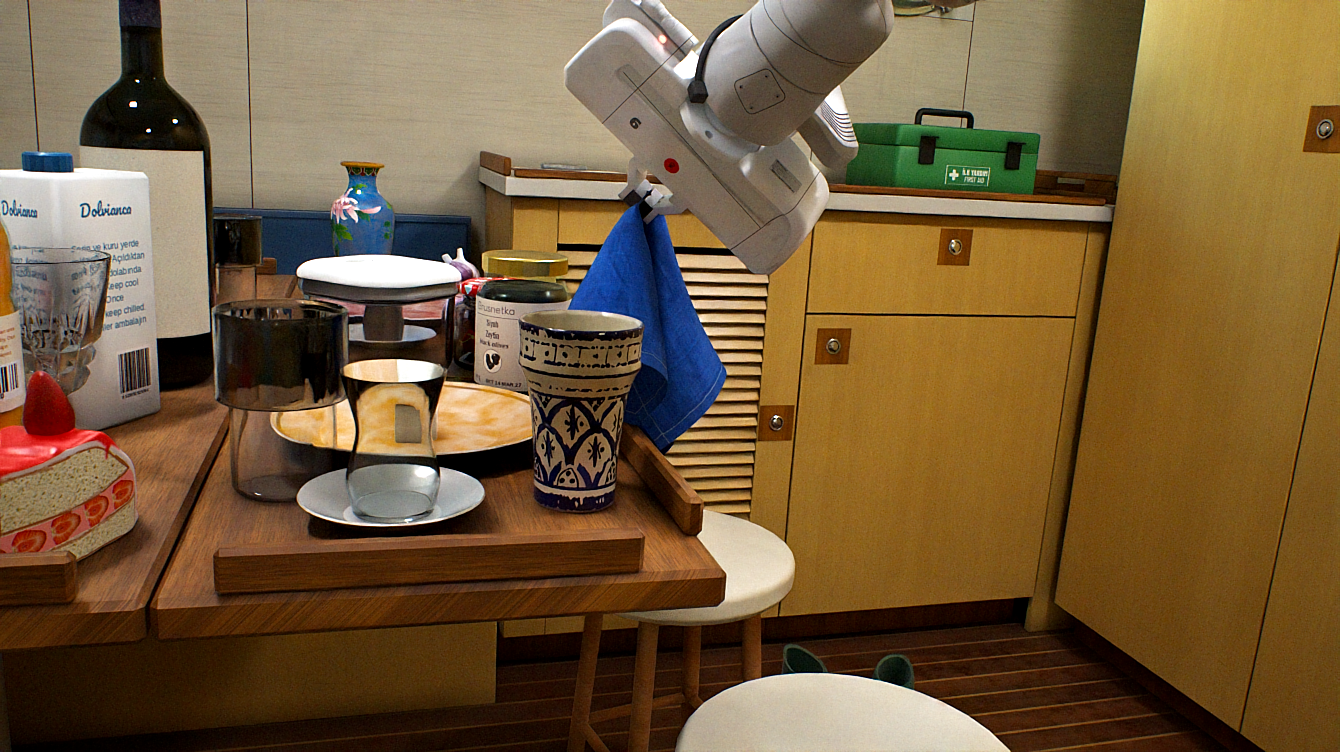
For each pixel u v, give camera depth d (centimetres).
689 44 65.7
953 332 196.9
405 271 91.6
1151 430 187.6
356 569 52.5
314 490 62.5
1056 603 214.2
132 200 75.8
